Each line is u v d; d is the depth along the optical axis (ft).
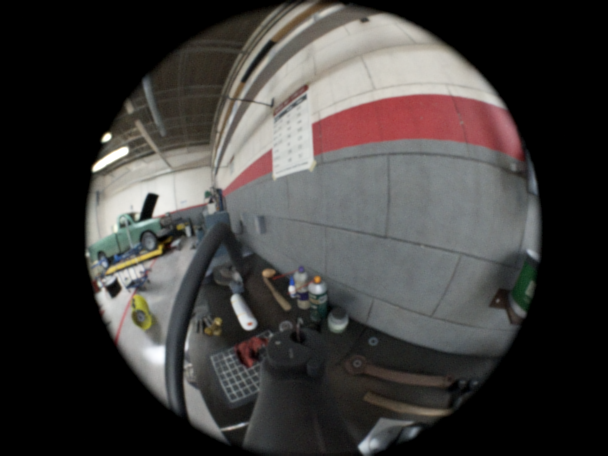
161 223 8.090
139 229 5.356
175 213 15.582
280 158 1.723
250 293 1.866
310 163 1.349
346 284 1.397
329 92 0.877
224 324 1.180
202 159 17.436
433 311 0.687
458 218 0.509
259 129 2.042
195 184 17.773
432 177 0.594
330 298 1.662
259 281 2.201
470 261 0.449
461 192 0.454
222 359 0.691
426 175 0.623
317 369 0.212
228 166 4.688
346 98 0.801
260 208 2.611
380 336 1.033
